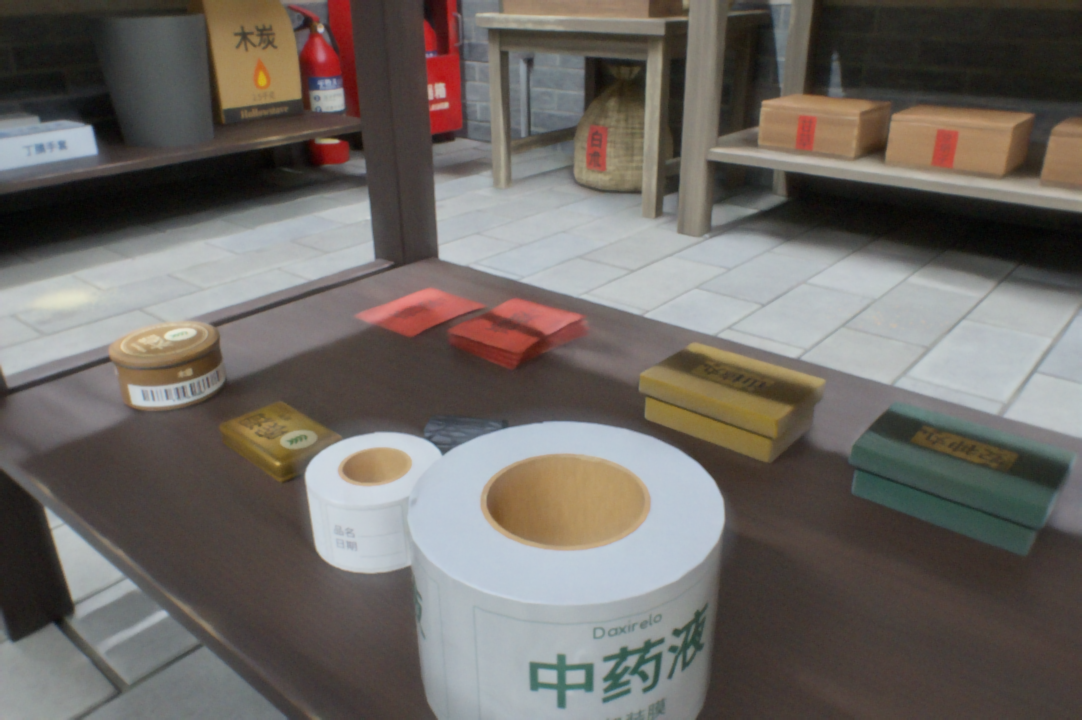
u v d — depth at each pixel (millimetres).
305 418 654
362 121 1011
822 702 419
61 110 2271
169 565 522
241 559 526
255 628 471
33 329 1515
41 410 709
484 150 2944
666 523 388
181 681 755
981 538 533
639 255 1850
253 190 2439
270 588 501
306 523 560
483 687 371
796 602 485
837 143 1764
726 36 2160
